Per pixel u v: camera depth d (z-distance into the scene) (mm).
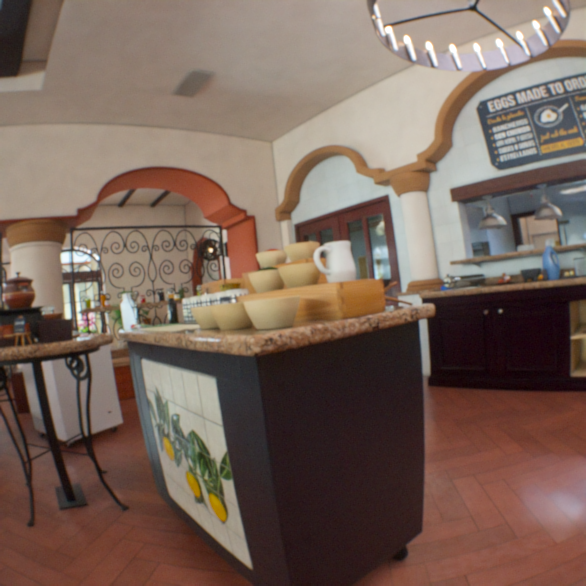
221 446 919
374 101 4302
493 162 3285
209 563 1165
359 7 2684
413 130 3939
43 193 3746
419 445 1075
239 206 5543
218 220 6007
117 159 4384
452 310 3274
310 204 5567
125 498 1697
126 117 4248
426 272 3972
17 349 1232
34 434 2666
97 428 2661
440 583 892
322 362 847
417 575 969
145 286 7496
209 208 5838
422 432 1086
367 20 2896
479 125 3378
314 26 2992
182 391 1086
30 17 2096
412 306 1062
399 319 968
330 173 5187
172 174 5045
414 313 1013
